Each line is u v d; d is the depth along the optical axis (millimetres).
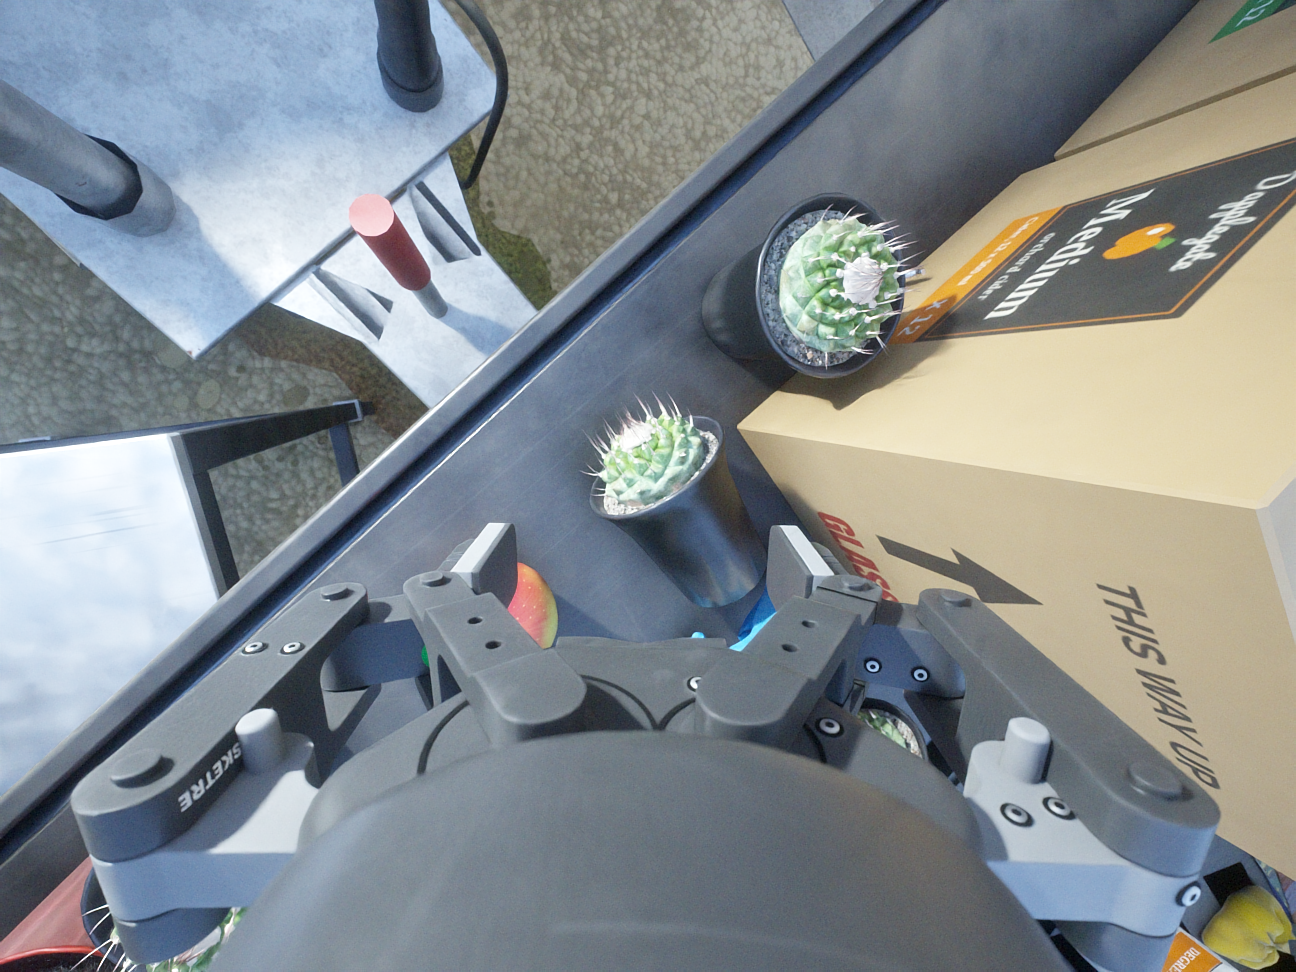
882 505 289
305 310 540
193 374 961
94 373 920
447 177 557
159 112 473
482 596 103
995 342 259
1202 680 190
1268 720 178
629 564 377
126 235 481
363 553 323
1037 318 253
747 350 330
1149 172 294
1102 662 230
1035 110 411
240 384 985
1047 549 207
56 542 335
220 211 498
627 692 85
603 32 1061
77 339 905
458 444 335
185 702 81
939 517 252
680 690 86
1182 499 148
